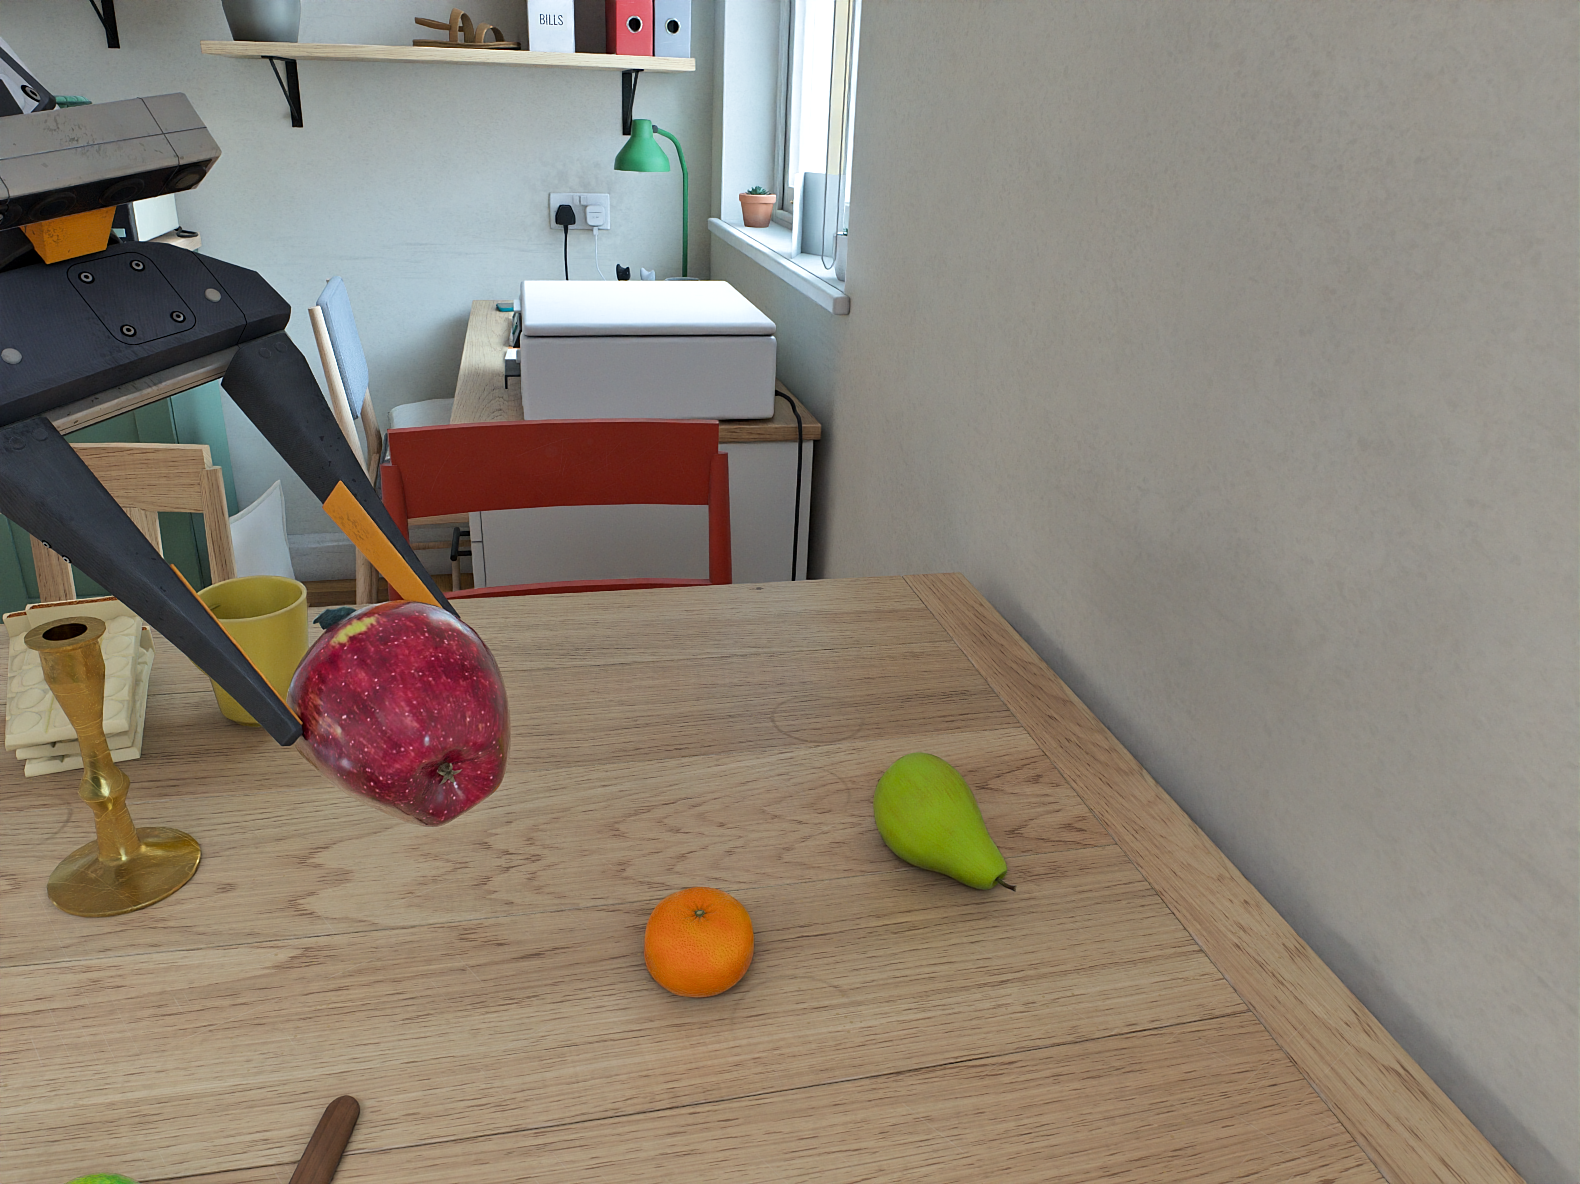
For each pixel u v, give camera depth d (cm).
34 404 35.5
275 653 82.3
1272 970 65.1
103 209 36.7
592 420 126.0
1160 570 87.1
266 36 222.2
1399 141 60.3
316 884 68.6
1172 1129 54.4
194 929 64.2
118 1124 51.6
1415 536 61.1
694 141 270.8
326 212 258.1
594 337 164.8
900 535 148.6
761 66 253.4
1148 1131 54.2
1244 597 76.7
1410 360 60.7
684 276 273.5
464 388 188.9
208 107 243.5
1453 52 56.2
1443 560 59.3
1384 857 64.7
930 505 136.8
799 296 194.9
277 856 70.9
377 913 66.4
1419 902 62.1
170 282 39.8
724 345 169.0
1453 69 56.3
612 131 265.5
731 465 177.1
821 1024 60.0
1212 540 80.1
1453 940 59.7
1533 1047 54.7
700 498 130.6
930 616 109.3
